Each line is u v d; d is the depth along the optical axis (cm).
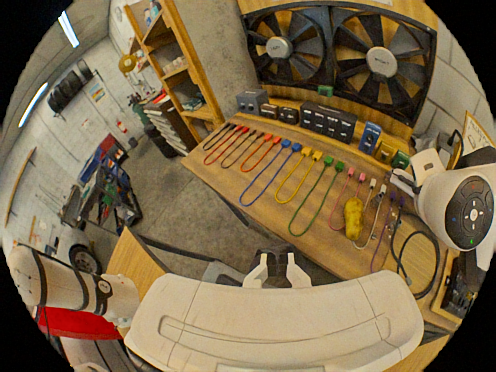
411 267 15.3
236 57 53.8
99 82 162.4
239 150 50.5
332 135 40.6
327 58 30.4
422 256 14.8
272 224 33.4
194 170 51.0
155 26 29.8
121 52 138.9
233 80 61.0
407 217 22.3
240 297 7.7
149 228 152.0
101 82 167.2
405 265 16.6
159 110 94.5
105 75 165.1
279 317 5.9
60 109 89.1
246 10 30.2
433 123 21.1
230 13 34.6
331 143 41.2
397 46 10.4
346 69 29.3
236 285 78.7
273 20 27.3
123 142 303.2
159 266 30.3
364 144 33.6
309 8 18.3
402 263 17.3
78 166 205.5
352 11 11.4
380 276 6.1
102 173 127.6
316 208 32.5
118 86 213.2
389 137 35.6
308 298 6.8
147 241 48.6
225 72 55.3
